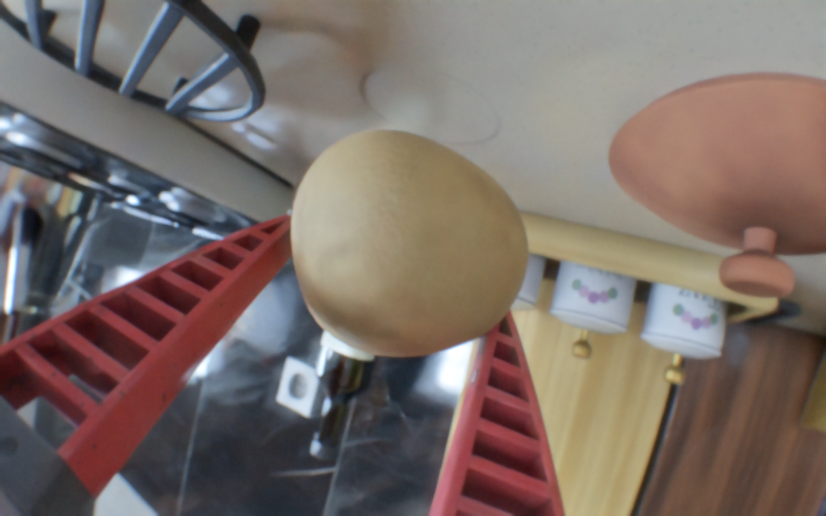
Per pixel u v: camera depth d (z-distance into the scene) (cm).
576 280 31.9
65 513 6.2
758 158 11.1
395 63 17.6
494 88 17.2
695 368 40.2
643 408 42.2
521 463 9.1
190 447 75.2
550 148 20.7
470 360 51.6
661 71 12.3
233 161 49.1
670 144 13.5
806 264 21.1
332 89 21.7
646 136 14.3
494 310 9.5
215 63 17.1
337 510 60.0
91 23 14.9
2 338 33.2
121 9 17.5
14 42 24.5
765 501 35.0
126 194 39.8
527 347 48.5
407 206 8.1
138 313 9.7
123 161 36.9
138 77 20.2
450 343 10.2
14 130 32.9
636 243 28.1
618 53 12.4
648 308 31.6
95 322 8.9
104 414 7.0
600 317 30.4
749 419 37.0
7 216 31.3
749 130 10.8
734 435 37.6
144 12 17.5
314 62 19.3
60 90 29.3
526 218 31.6
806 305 28.2
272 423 67.9
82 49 17.8
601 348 44.7
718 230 16.0
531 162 23.1
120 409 7.4
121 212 102.2
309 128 28.4
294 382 64.7
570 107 16.6
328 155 9.8
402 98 20.6
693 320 27.6
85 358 7.9
